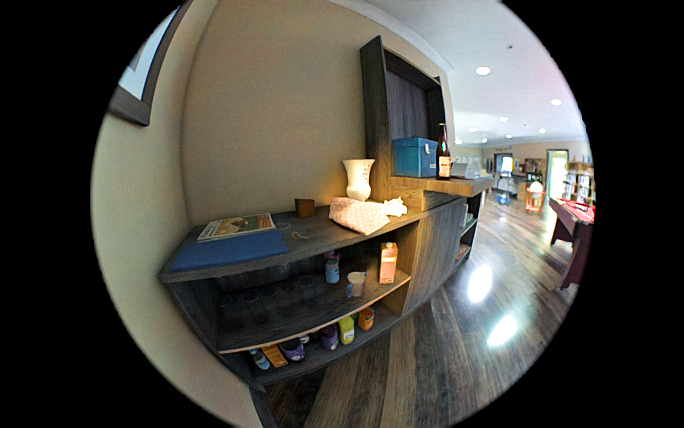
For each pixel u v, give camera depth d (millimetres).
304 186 805
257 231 495
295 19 562
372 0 631
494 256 1478
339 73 787
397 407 328
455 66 1361
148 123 188
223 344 328
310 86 722
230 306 524
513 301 738
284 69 631
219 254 330
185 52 272
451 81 1773
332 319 530
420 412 259
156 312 147
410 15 738
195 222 542
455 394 289
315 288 716
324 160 839
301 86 698
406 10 687
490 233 2107
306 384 504
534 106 1337
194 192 528
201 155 522
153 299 158
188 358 158
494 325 631
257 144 652
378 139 852
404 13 729
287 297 643
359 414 317
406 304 818
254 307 552
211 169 559
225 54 453
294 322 504
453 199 903
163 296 203
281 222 617
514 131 3162
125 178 139
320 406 367
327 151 840
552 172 3185
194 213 537
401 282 724
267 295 640
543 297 545
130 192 158
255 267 342
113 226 92
